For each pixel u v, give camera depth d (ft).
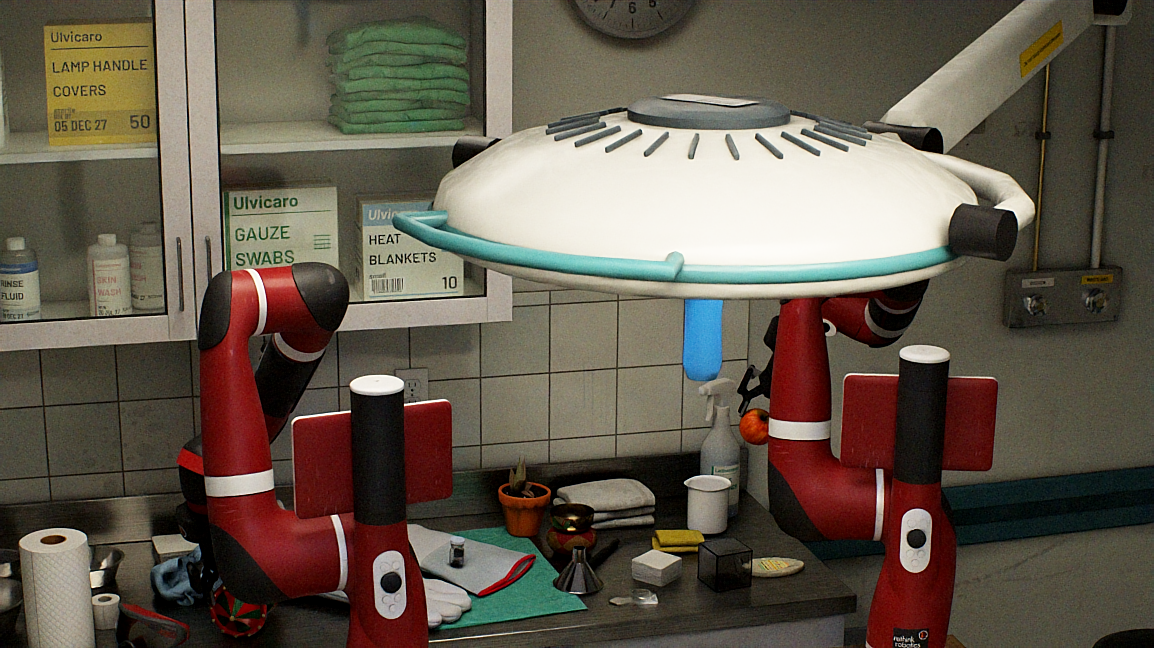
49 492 11.516
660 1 11.667
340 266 10.622
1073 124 12.915
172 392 11.575
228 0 10.063
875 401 9.382
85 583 9.805
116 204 10.172
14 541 11.473
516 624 10.500
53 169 10.026
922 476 9.280
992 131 12.747
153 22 9.968
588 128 5.096
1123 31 12.843
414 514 12.184
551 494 12.423
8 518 11.426
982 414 9.356
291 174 10.407
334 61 10.313
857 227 4.586
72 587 9.715
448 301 10.832
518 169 4.916
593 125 5.101
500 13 10.485
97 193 10.127
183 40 10.027
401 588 8.755
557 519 11.460
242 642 10.190
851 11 12.229
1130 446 13.748
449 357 12.032
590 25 11.686
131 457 11.606
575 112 11.875
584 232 4.586
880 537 9.663
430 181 10.644
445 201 5.055
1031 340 13.262
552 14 11.669
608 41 11.817
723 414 12.151
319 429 8.591
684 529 12.055
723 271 4.476
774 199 4.602
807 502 9.567
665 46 11.931
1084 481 13.621
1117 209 13.192
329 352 11.797
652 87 11.977
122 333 10.340
